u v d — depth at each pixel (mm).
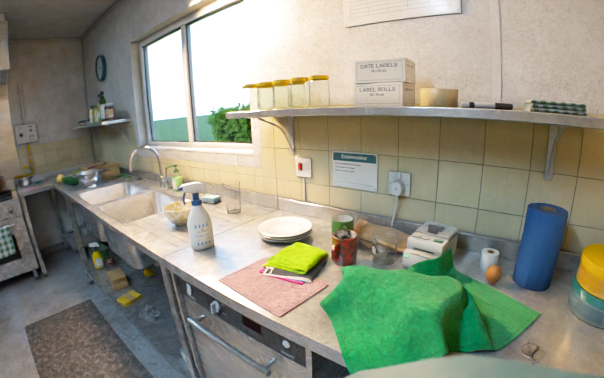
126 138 2571
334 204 1314
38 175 2873
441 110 702
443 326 555
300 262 917
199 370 1222
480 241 940
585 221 715
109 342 1764
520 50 729
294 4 1172
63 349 1644
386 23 967
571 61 643
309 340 649
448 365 96
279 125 1395
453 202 988
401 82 806
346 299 674
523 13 688
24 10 1813
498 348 532
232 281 884
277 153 1447
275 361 829
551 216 641
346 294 675
